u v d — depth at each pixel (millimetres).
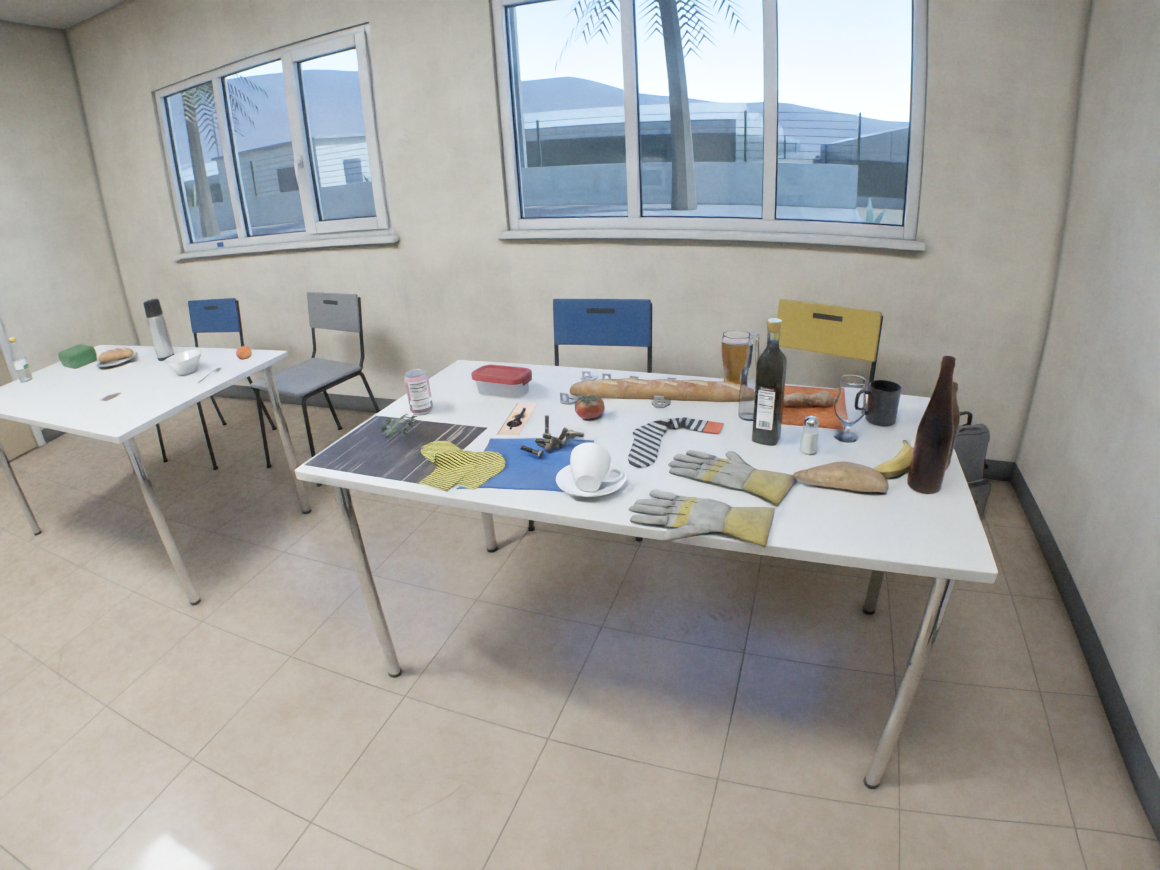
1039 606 1809
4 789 1302
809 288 2492
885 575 2046
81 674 1707
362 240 3047
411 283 3123
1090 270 1791
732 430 1488
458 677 1754
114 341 3952
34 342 3355
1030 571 1973
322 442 3264
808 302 2273
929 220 2206
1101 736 1324
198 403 2909
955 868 1105
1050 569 1961
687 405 1636
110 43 3060
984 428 2185
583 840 1282
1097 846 1074
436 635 1917
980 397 2427
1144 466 1394
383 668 1790
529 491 1279
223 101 3050
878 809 1275
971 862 1109
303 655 1837
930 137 2069
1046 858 1077
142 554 2344
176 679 1721
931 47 1918
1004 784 1267
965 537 1040
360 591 2124
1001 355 2321
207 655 1825
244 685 1714
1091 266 1782
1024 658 1622
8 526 2559
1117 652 1395
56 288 3451
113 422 1778
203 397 1973
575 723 1591
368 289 3229
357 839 1279
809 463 1322
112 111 3288
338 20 2595
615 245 2690
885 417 1451
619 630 1907
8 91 2912
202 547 2389
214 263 3532
